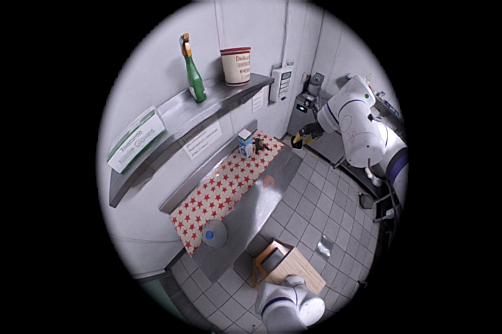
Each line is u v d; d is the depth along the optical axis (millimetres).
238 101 660
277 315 167
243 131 653
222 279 953
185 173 605
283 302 218
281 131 1857
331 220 1296
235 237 540
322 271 926
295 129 1937
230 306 749
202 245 505
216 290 862
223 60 320
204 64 349
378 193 1181
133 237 368
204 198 660
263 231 1299
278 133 1770
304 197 1529
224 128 700
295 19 471
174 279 834
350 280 722
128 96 176
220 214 609
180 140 465
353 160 171
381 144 106
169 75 266
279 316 160
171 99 317
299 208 1444
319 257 1041
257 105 848
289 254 554
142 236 441
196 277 929
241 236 543
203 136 582
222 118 635
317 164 1852
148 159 209
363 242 990
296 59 886
